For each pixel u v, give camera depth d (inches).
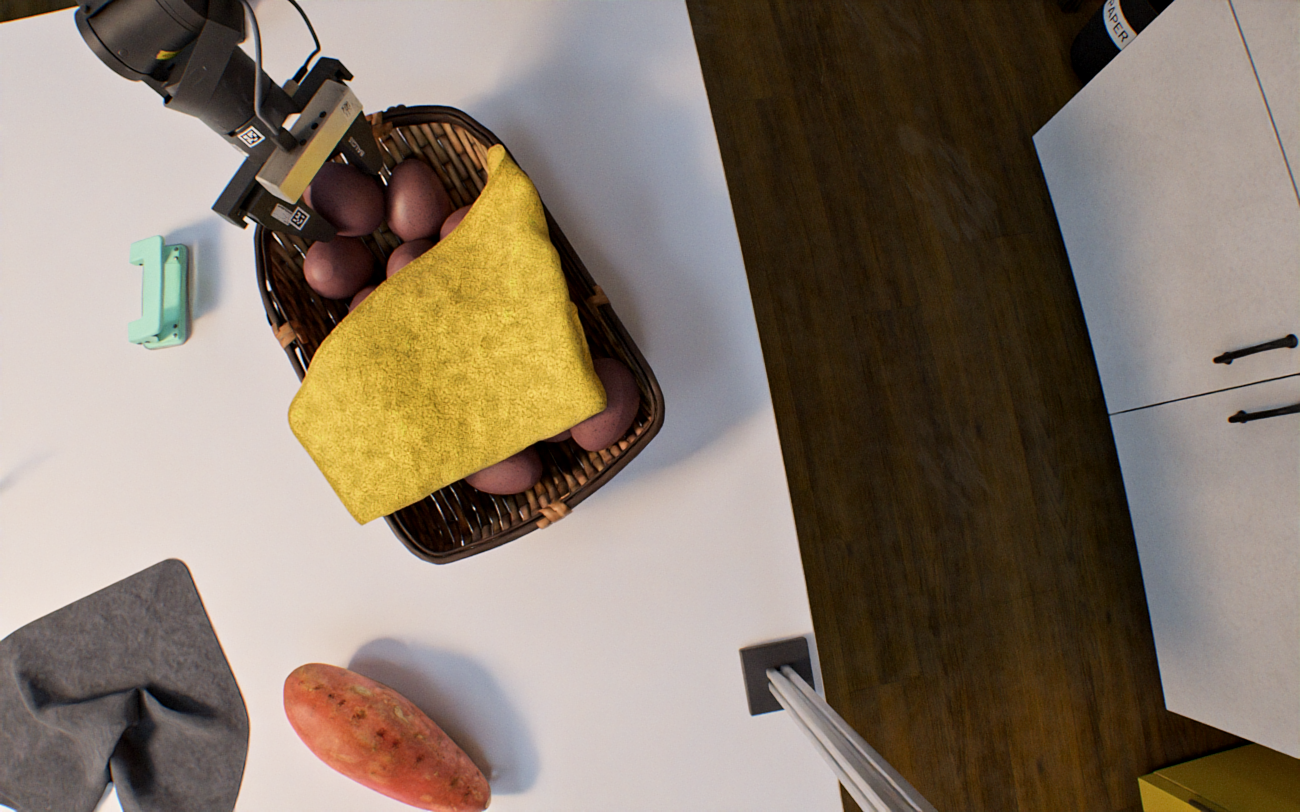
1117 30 57.57
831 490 59.91
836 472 60.10
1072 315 61.91
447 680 26.89
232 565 27.40
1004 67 65.06
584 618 27.22
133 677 26.69
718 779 26.44
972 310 61.92
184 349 28.51
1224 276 42.17
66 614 26.99
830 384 61.04
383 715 23.98
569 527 27.66
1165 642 52.93
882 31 65.42
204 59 18.69
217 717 26.24
